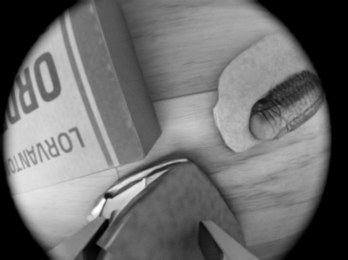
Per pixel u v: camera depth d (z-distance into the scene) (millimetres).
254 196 141
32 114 66
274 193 139
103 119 63
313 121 119
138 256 62
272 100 97
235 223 123
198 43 114
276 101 96
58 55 58
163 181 88
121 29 90
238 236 119
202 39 113
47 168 72
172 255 72
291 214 143
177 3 108
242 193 141
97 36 56
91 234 63
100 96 61
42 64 60
